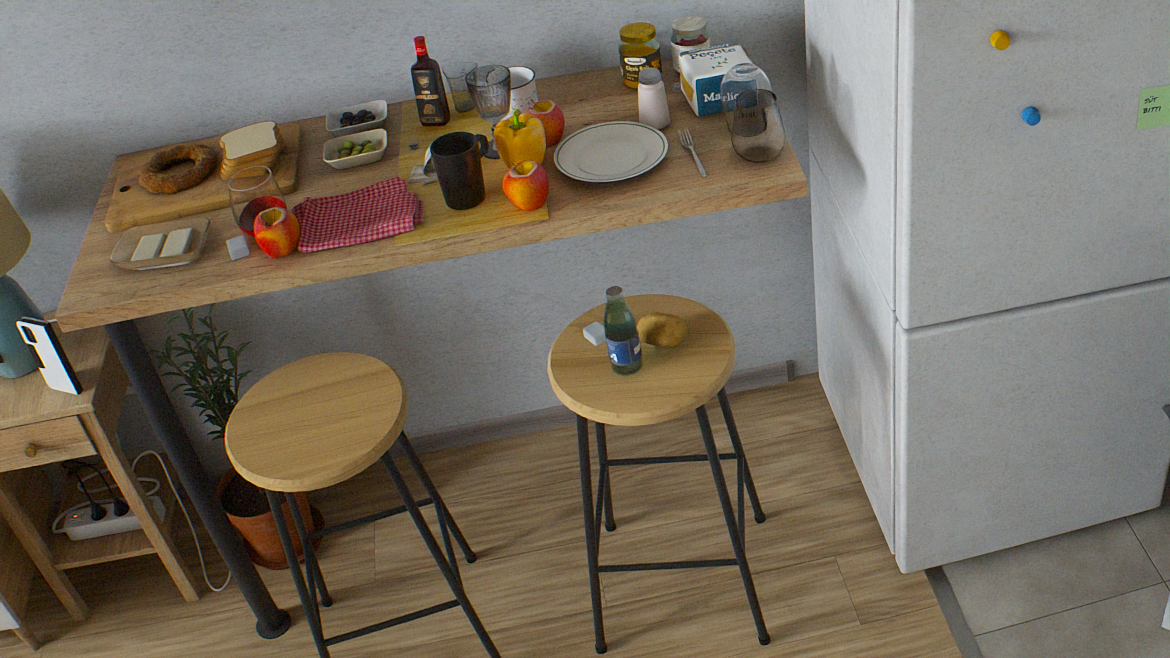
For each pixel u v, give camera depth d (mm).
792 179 2033
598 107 2198
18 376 1945
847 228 2325
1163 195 2093
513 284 2538
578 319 2125
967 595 2487
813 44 2325
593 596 2217
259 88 2065
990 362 2183
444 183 1875
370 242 1833
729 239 2681
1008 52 1804
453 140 1902
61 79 1886
